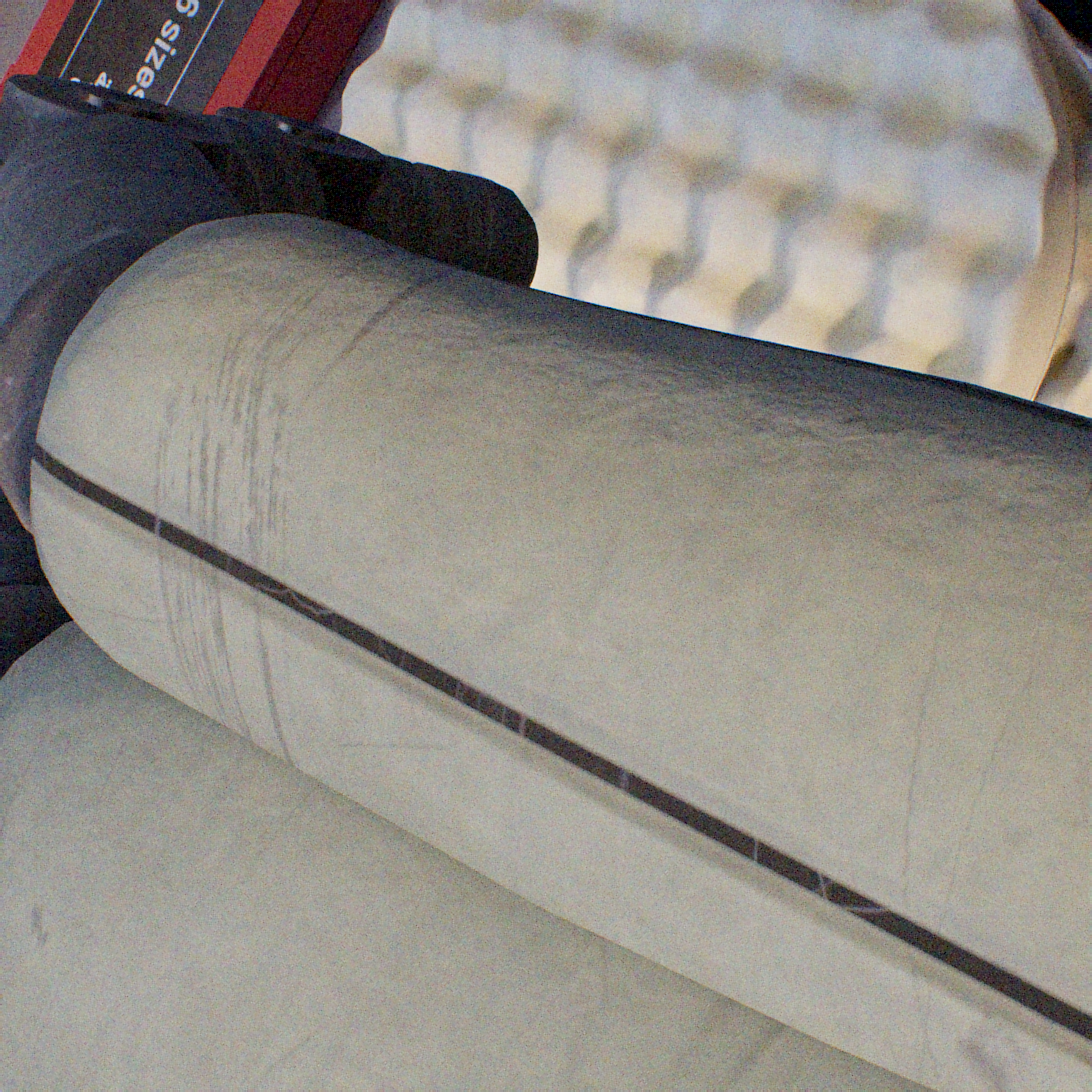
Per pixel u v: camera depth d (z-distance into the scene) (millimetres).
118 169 80
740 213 301
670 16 323
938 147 283
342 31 517
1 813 63
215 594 56
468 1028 51
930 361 286
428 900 53
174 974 56
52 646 69
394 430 53
